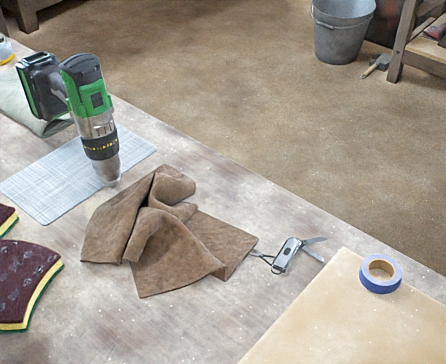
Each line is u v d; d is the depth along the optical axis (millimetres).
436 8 2617
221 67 2690
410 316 706
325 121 2364
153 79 2621
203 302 726
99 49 2832
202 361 665
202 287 744
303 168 2147
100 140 805
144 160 936
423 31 2464
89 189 883
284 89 2545
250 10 3126
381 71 2645
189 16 3083
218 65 2704
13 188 887
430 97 2483
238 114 2409
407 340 681
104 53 2802
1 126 1010
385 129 2318
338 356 667
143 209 803
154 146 959
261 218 835
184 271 755
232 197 868
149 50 2818
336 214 1966
